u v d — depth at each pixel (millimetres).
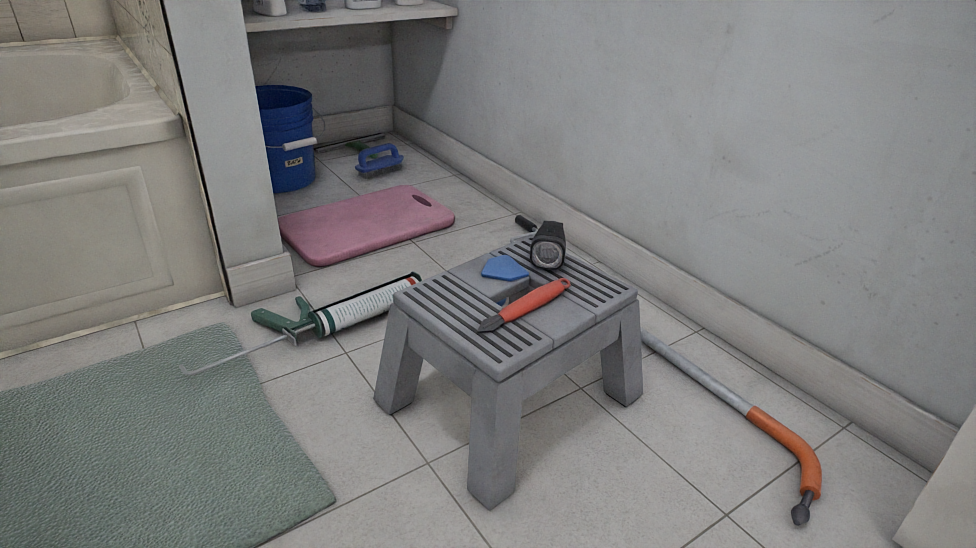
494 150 1693
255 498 841
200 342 1121
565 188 1484
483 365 784
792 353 1073
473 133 1759
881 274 921
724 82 1049
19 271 1042
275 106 1767
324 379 1063
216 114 1053
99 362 1066
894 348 936
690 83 1106
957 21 760
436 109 1897
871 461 946
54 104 1478
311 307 1243
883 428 973
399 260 1412
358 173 1806
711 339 1196
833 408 1037
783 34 943
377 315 1227
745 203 1081
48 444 914
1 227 998
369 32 1966
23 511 816
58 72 1452
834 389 1025
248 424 955
